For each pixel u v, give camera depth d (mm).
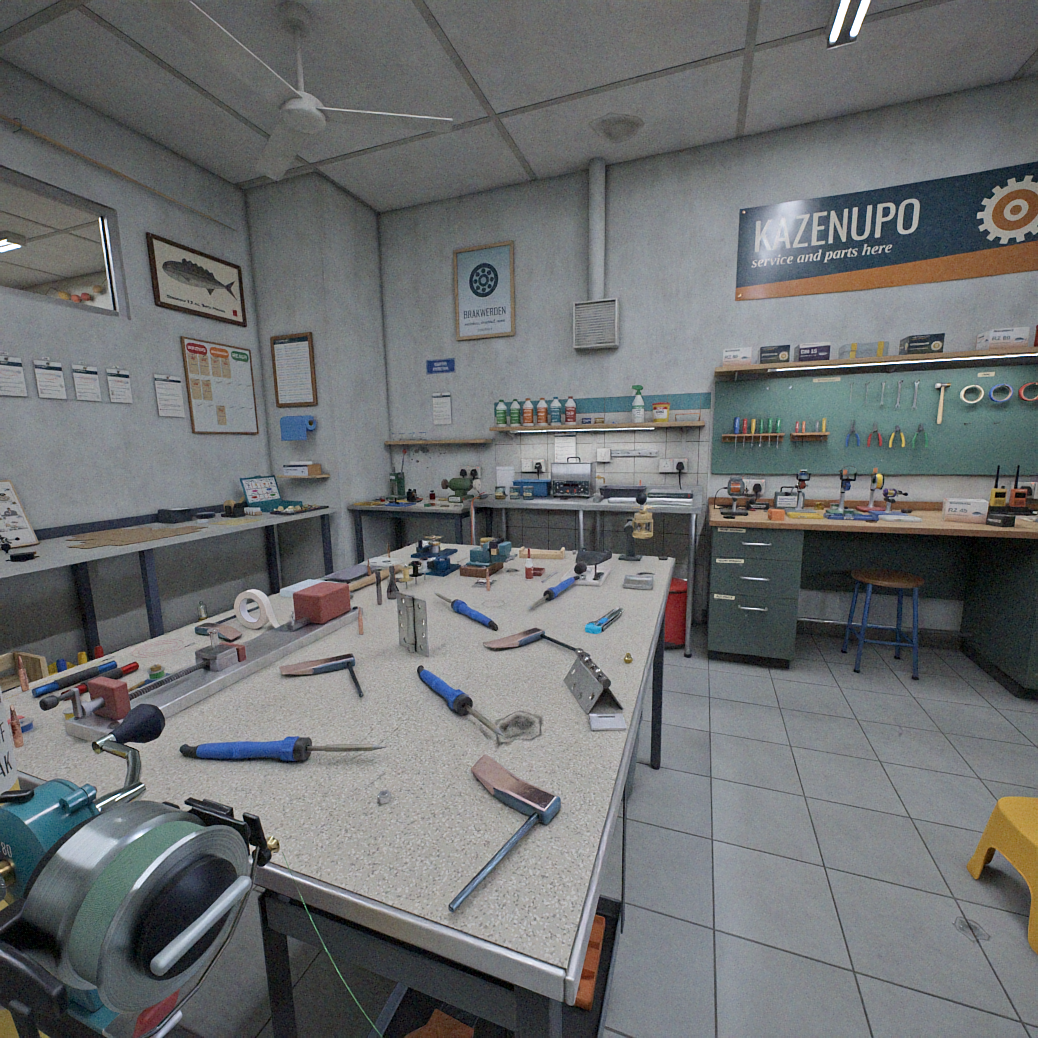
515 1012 444
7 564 1829
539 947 410
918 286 2619
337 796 590
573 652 981
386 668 926
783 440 2924
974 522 2333
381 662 951
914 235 2588
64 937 181
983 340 2471
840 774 1795
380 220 3631
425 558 1515
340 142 2776
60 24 1974
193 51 2120
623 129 2704
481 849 510
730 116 2611
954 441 2646
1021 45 2167
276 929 651
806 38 2104
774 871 1398
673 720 2158
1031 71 2324
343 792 597
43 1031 238
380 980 1132
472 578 1530
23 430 2255
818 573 2972
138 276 2683
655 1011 1061
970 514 2337
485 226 3369
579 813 557
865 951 1177
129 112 2498
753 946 1193
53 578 2381
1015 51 2201
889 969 1136
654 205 2992
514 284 3362
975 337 2571
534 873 480
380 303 3708
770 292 2851
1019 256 2462
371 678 887
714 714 2200
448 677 886
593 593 1358
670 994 1093
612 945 1069
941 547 2740
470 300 3474
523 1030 444
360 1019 1056
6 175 2185
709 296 2966
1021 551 2284
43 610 2350
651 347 3123
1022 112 2381
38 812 222
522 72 2274
